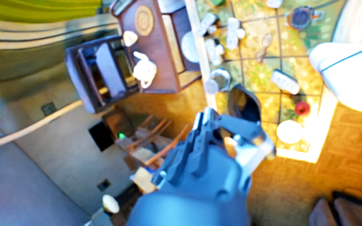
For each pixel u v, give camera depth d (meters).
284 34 0.400
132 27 0.827
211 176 0.080
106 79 1.636
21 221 1.329
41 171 2.298
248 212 2.160
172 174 0.100
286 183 1.360
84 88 1.089
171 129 2.444
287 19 0.361
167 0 1.292
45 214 1.641
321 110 0.414
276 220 1.755
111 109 3.670
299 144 0.532
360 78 0.154
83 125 3.106
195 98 1.730
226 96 0.697
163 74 0.852
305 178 1.162
